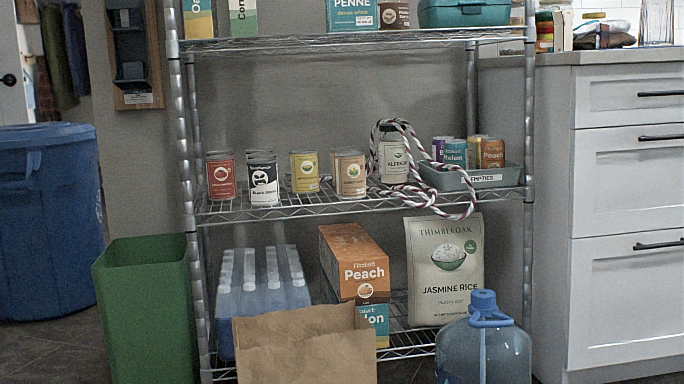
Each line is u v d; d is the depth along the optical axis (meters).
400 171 1.670
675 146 1.466
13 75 2.841
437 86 1.951
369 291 1.561
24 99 2.881
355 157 1.499
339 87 1.903
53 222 2.238
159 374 1.634
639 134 1.435
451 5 1.469
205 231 1.870
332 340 1.282
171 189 1.880
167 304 1.594
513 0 1.792
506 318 1.339
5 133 2.140
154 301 1.586
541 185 1.591
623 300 1.525
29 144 2.135
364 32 1.423
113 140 1.825
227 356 1.540
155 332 1.605
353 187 1.511
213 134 1.869
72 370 1.890
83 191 2.345
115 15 1.738
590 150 1.423
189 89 1.785
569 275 1.484
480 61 1.922
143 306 1.584
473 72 1.913
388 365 1.830
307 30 1.854
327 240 1.741
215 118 1.861
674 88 1.436
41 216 2.223
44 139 2.161
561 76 1.443
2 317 2.295
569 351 1.518
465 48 1.898
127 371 1.617
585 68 1.382
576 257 1.470
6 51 2.817
